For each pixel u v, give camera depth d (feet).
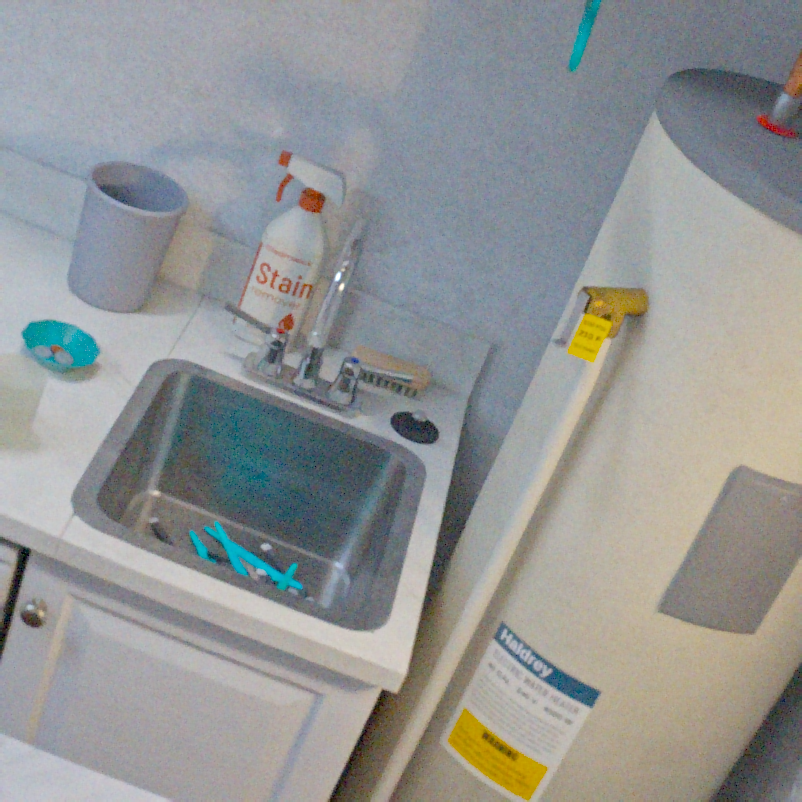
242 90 6.931
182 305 7.096
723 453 5.395
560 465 5.798
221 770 5.762
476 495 7.503
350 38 6.791
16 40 6.975
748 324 5.255
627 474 5.577
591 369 5.545
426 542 6.142
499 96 6.803
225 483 6.776
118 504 6.335
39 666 5.689
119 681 5.665
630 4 6.595
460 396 7.271
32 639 5.646
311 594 6.586
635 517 5.582
